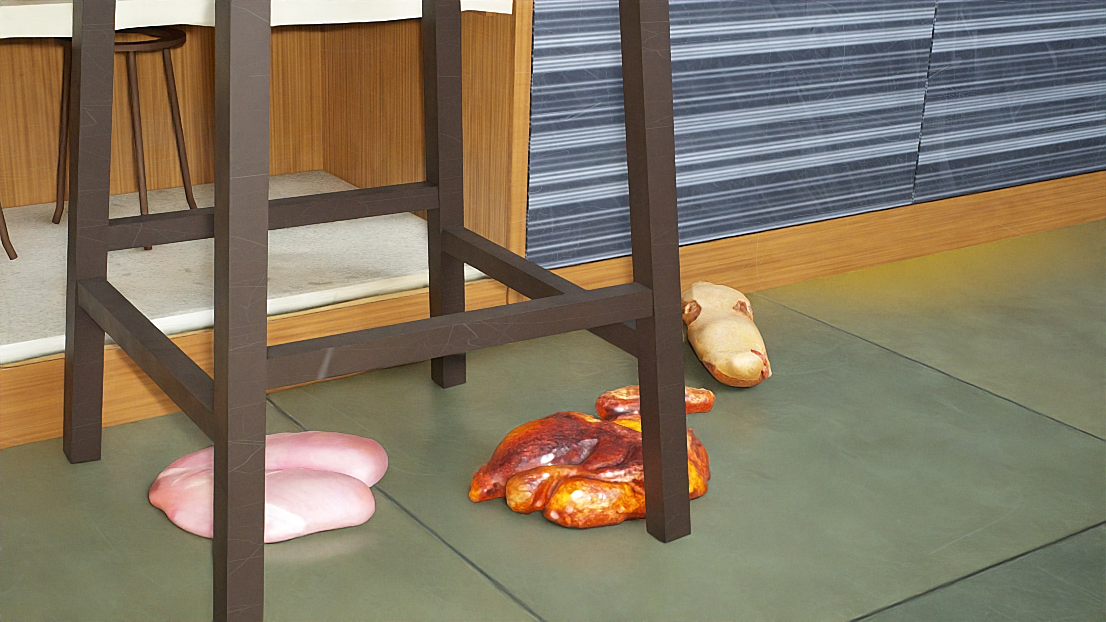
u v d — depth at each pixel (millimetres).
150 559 1050
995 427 1328
